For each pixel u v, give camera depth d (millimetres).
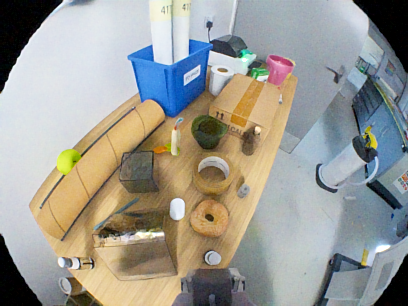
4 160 183
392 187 1217
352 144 1087
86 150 426
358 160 1054
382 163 1277
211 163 439
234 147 493
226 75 542
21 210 276
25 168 280
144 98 526
